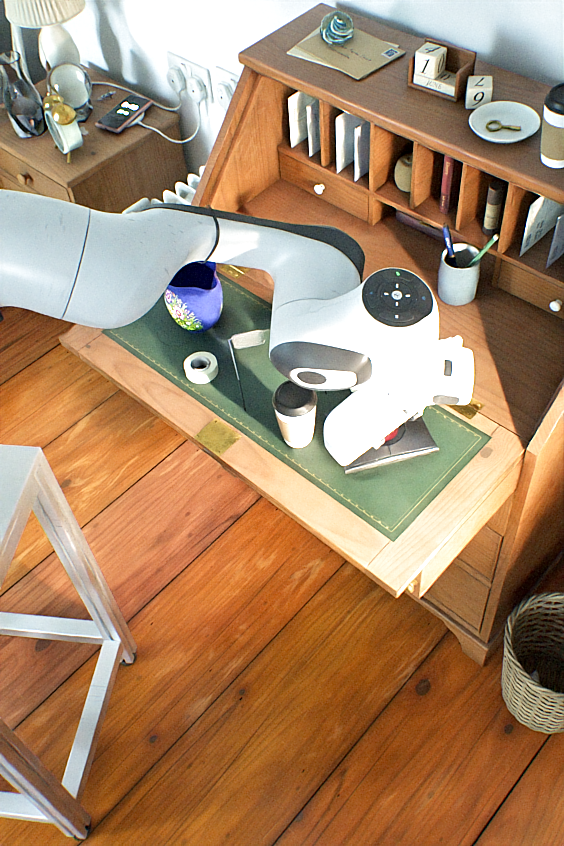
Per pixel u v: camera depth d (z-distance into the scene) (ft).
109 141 6.964
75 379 8.084
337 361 2.830
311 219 5.450
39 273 2.511
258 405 4.492
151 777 5.745
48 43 7.016
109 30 7.309
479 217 4.951
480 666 6.071
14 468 4.278
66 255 2.515
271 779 5.684
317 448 4.286
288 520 6.932
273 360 2.941
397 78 4.719
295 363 2.859
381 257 5.174
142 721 5.983
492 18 4.680
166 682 6.146
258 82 5.082
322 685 6.055
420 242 5.236
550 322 4.734
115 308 2.621
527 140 4.274
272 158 5.575
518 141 4.233
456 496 4.055
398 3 5.050
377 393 3.098
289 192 5.642
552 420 4.100
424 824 5.456
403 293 2.738
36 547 6.932
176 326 4.911
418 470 4.161
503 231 4.631
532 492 4.478
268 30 5.949
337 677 6.085
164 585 6.634
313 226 2.998
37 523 7.079
